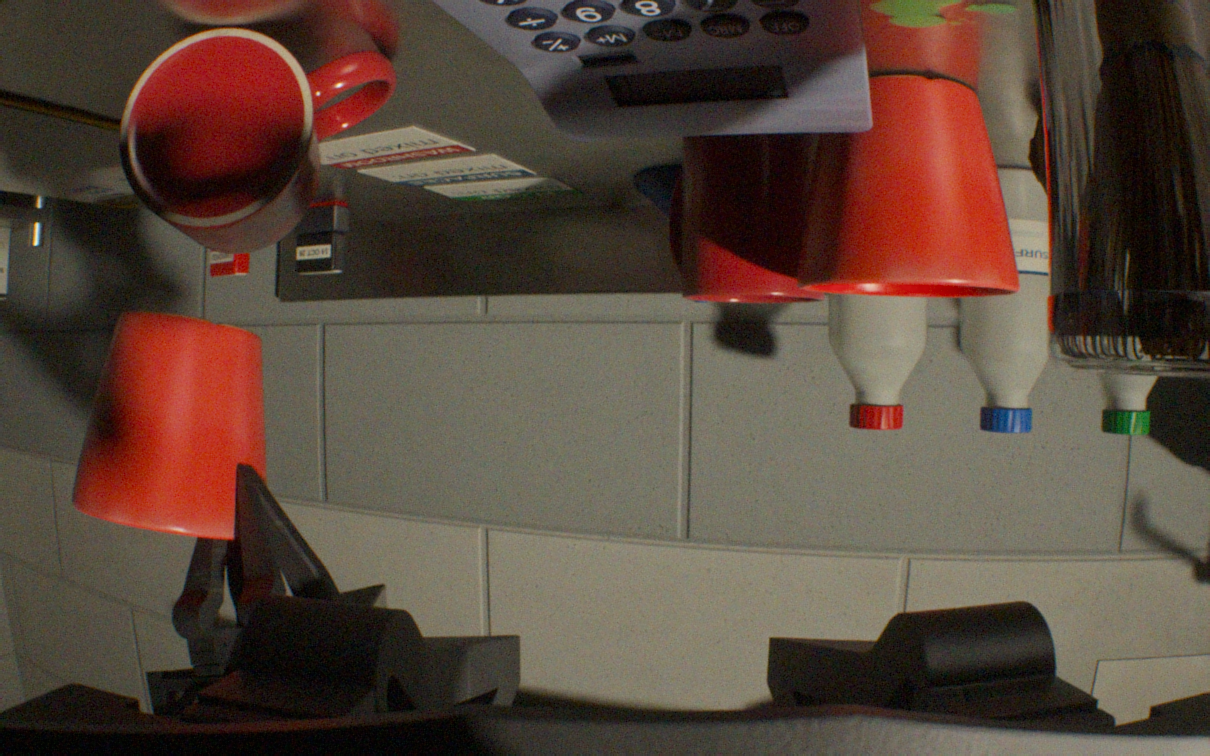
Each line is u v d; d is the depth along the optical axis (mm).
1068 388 640
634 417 766
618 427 771
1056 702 82
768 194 436
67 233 1045
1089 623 634
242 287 915
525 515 804
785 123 326
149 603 1002
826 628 715
